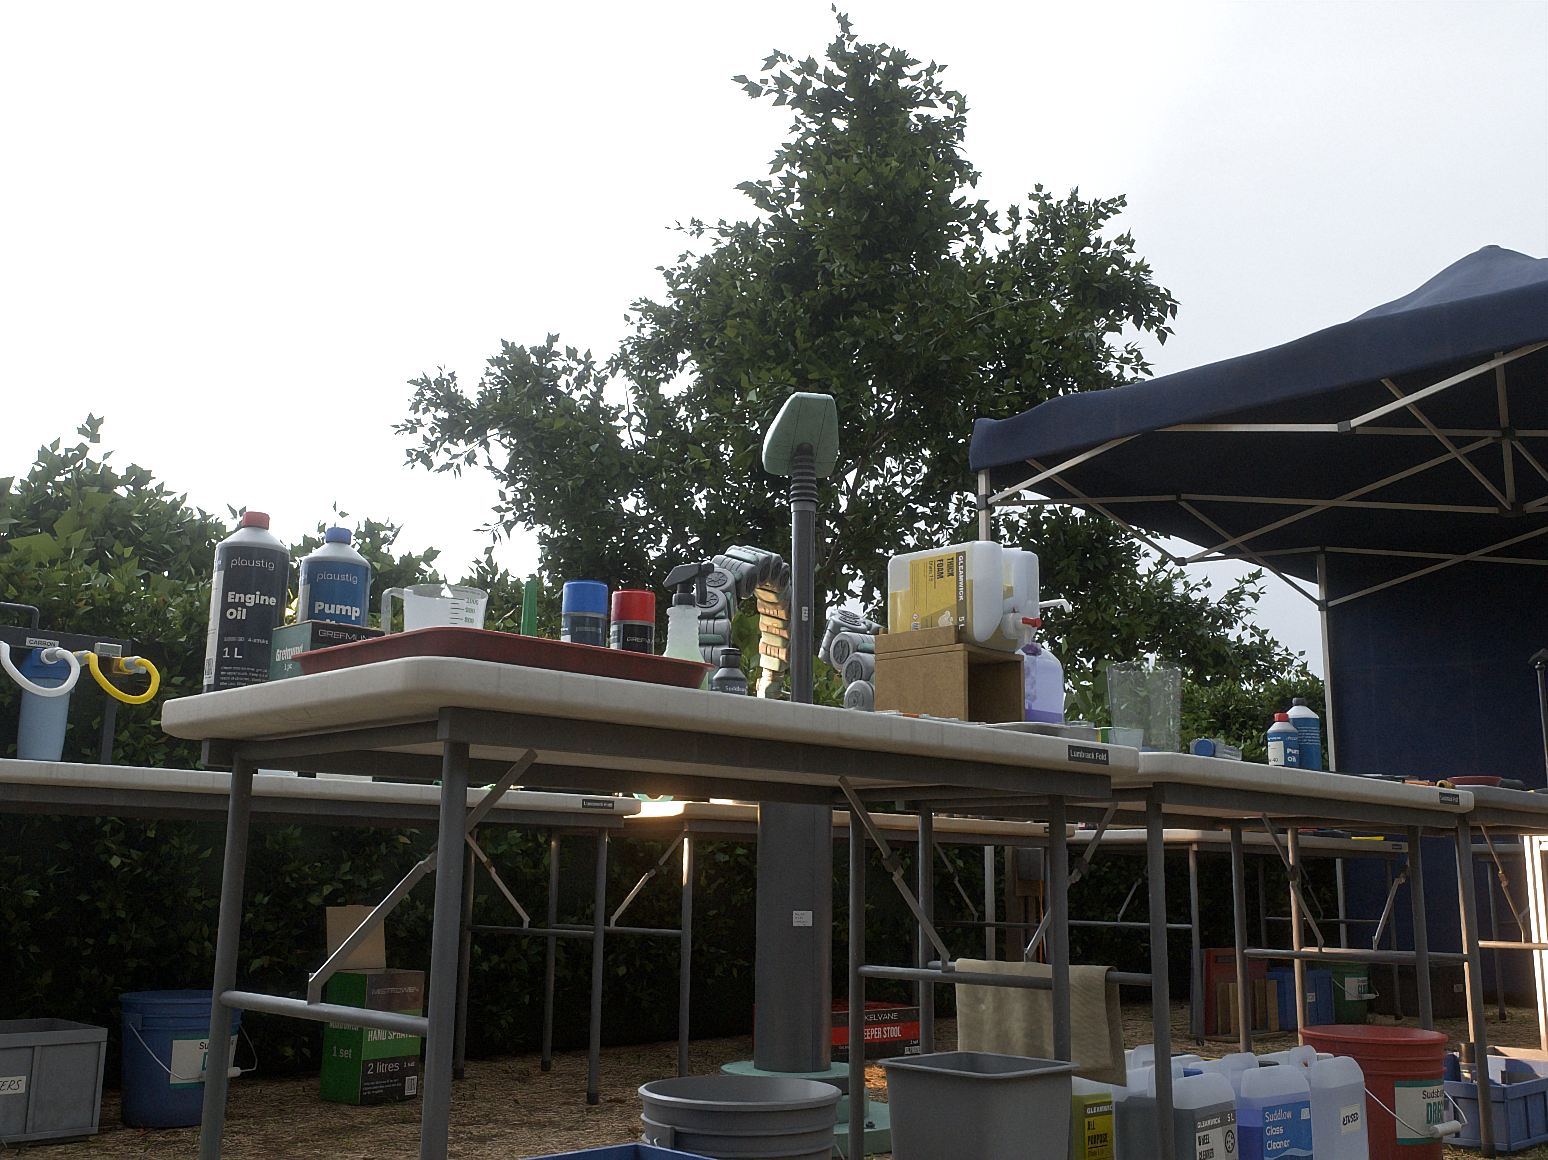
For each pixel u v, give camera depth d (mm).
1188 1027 5830
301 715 1515
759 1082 2084
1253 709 8524
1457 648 7442
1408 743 7546
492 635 1409
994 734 1922
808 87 16439
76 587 3667
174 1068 3205
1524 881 7058
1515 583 7288
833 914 5470
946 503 21079
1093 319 19348
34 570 3652
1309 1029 2959
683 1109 1856
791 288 19367
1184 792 2300
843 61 15818
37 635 3386
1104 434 5497
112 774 2841
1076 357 19161
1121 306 18512
